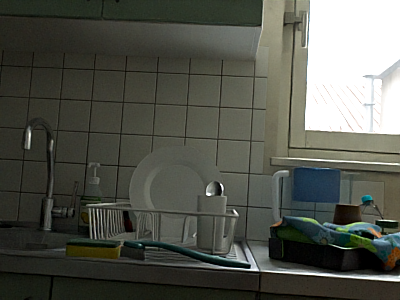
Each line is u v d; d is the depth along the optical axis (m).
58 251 0.984
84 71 1.523
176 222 1.267
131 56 1.518
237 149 1.469
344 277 0.845
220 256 0.992
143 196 1.284
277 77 1.490
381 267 0.955
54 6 1.209
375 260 0.982
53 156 1.416
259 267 0.898
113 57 1.521
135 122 1.497
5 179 1.506
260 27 1.193
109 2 1.201
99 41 1.388
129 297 0.884
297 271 0.873
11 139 1.517
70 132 1.507
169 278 0.863
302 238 0.986
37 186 1.498
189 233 1.251
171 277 0.863
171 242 1.144
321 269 0.918
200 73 1.498
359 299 0.840
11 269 0.883
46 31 1.327
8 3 1.218
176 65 1.506
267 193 1.451
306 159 1.443
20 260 0.883
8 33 1.367
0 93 1.533
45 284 0.896
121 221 1.308
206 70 1.498
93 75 1.520
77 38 1.373
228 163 1.467
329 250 0.921
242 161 1.465
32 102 1.524
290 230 1.007
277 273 0.852
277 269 0.883
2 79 1.537
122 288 0.886
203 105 1.488
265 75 1.485
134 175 1.292
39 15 1.211
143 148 1.488
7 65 1.541
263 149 1.464
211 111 1.485
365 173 1.446
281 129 1.564
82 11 1.203
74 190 1.422
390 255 0.932
